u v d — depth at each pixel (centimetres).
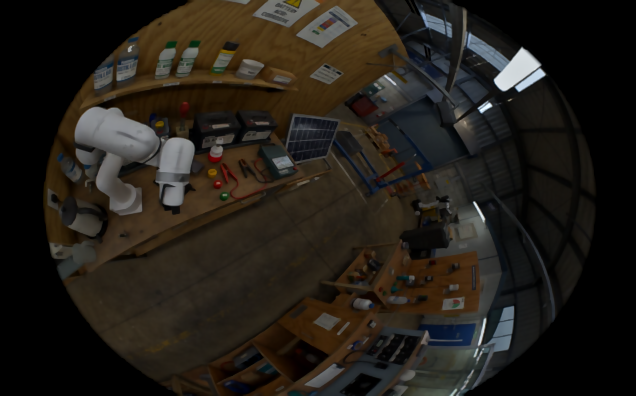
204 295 89.0
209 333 66.8
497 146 297.0
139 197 34.4
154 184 42.1
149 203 38.9
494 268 158.1
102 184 13.0
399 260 157.2
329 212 228.4
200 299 84.4
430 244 283.6
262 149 79.6
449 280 106.9
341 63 64.2
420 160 521.5
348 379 32.5
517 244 283.3
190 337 51.1
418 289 122.6
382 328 83.7
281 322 104.5
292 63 53.5
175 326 50.0
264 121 73.0
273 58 44.4
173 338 38.0
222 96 57.9
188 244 101.8
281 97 86.5
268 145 91.4
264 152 79.7
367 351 59.5
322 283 167.0
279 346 90.2
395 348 54.1
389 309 114.9
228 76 38.9
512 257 264.0
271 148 83.5
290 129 102.6
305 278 161.6
